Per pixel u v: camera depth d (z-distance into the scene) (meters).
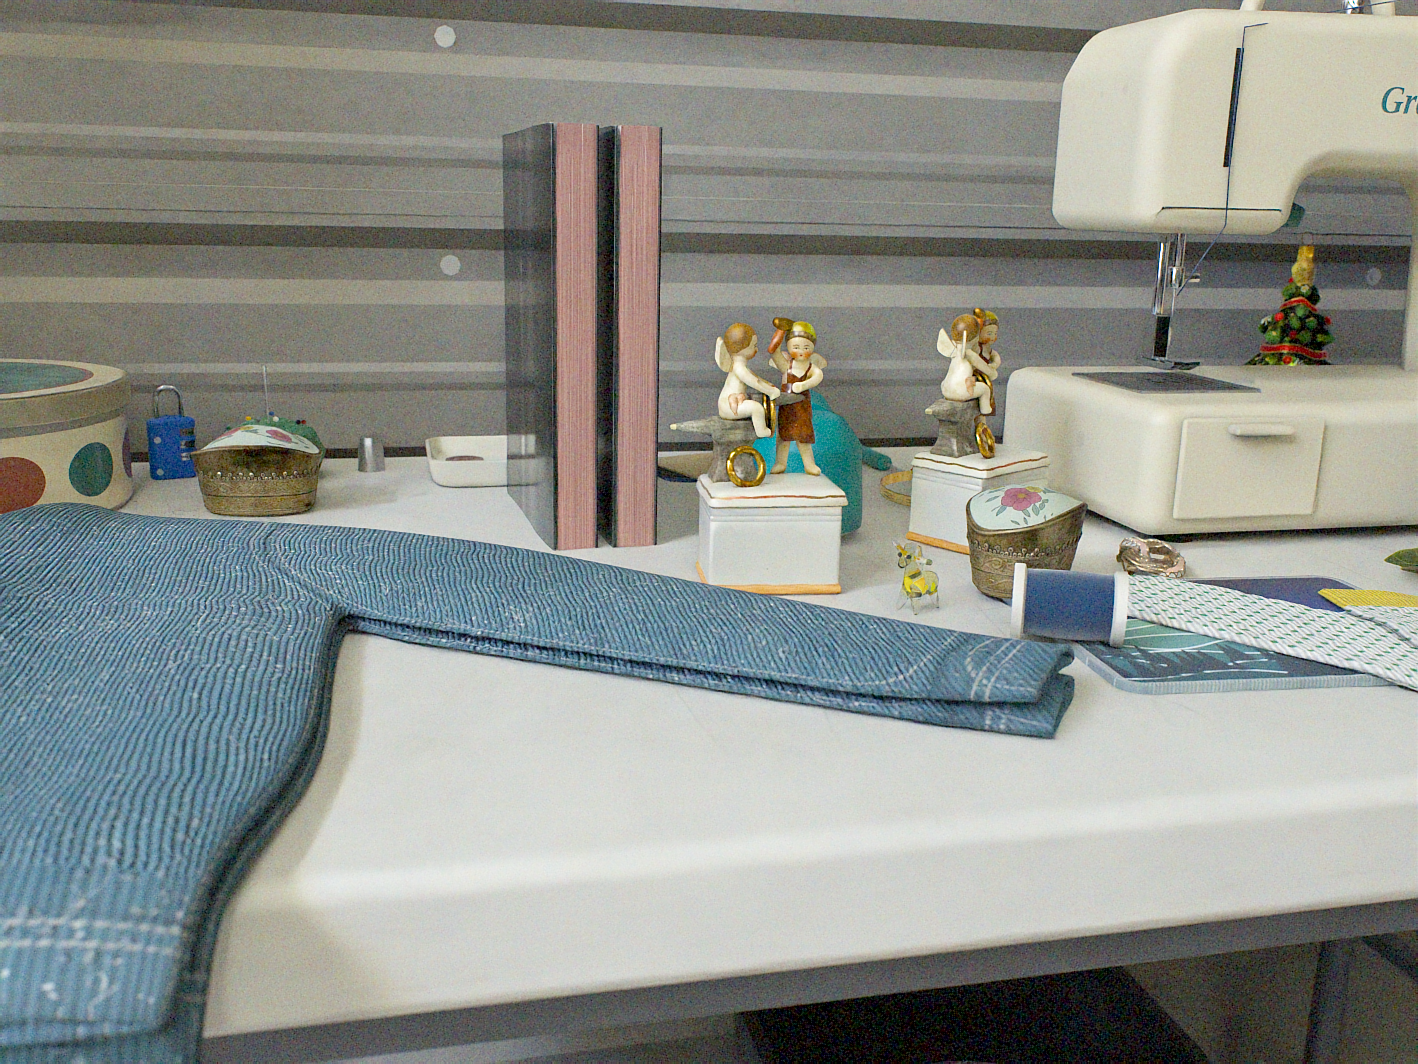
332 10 0.871
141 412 0.887
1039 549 0.583
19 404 0.660
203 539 0.607
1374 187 1.060
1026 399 0.820
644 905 0.366
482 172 0.901
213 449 0.712
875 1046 1.060
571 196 0.633
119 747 0.376
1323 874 0.420
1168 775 0.421
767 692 0.473
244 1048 0.389
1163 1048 0.926
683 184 0.934
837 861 0.377
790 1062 1.044
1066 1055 1.054
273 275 0.904
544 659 0.503
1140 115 0.695
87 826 0.324
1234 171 0.703
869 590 0.618
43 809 0.332
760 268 0.981
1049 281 1.037
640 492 0.679
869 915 0.384
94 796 0.341
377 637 0.535
